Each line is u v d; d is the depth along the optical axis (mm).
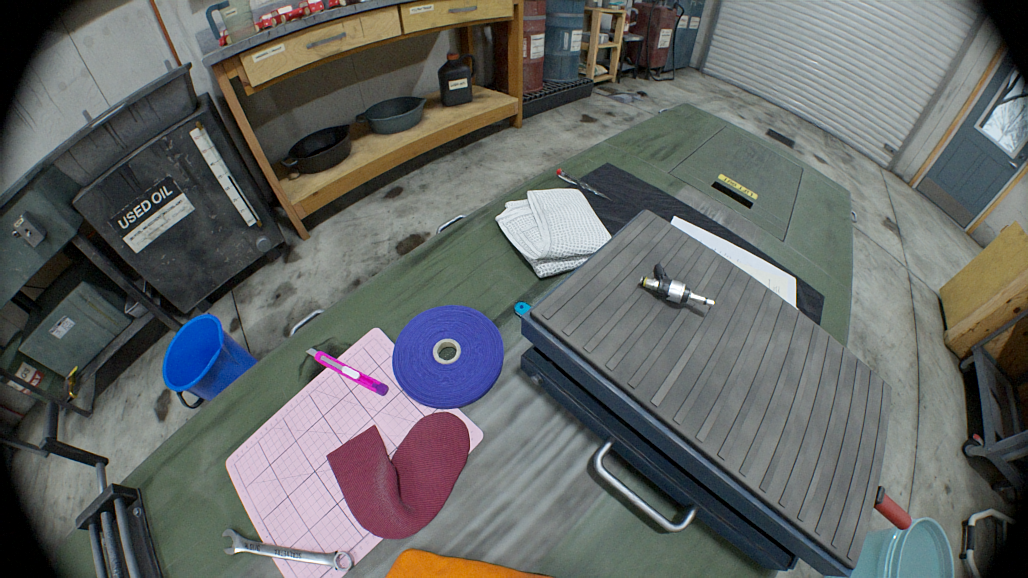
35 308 473
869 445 191
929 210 1897
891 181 2138
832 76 2276
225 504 261
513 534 279
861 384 230
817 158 2111
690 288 306
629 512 290
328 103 1457
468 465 323
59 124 449
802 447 201
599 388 266
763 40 2623
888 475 647
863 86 2059
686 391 241
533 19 1597
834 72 2231
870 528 558
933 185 1930
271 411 344
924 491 567
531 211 554
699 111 975
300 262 1243
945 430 681
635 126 835
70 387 576
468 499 301
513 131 1931
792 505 174
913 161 2024
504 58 1817
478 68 2028
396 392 370
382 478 289
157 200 701
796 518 167
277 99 1231
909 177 2147
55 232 421
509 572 243
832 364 247
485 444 338
